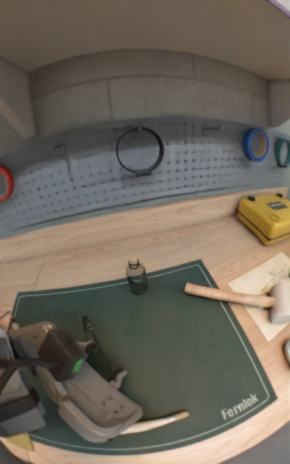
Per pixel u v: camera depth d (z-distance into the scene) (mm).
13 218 363
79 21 78
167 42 180
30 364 68
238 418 81
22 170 304
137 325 262
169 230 503
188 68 257
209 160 420
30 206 361
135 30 133
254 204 431
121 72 246
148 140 345
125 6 63
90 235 451
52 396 89
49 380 94
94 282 358
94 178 369
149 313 282
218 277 335
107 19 90
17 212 372
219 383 148
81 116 289
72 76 225
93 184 392
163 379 173
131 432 86
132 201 428
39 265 412
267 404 81
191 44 180
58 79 219
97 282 358
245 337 205
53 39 103
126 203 444
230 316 249
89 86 251
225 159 410
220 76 273
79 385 108
